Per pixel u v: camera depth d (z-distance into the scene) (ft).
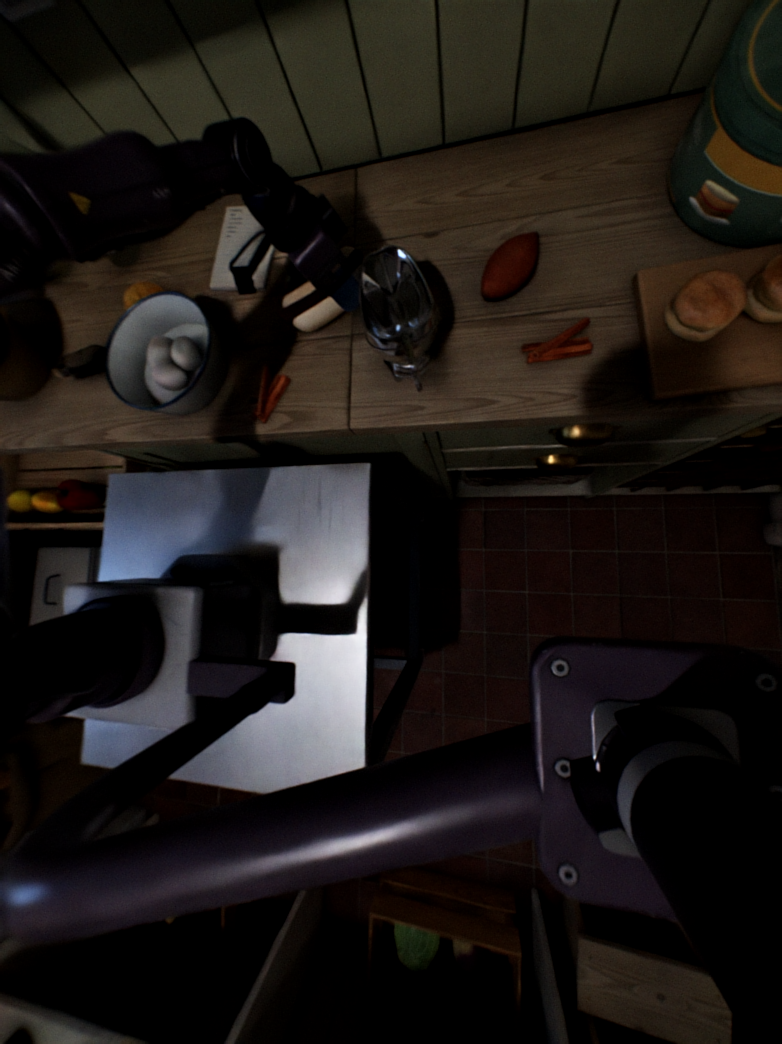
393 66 1.433
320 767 1.780
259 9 1.291
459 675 4.234
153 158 0.879
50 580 4.384
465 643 4.258
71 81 1.493
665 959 2.972
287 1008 3.375
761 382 1.289
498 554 4.289
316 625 1.864
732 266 1.344
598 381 1.455
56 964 3.615
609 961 3.020
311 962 3.893
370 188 1.777
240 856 0.341
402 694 2.812
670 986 2.918
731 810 0.186
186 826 0.385
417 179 1.728
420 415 1.596
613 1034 3.404
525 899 3.848
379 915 3.528
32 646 1.129
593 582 4.044
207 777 1.898
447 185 1.691
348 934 4.178
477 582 4.305
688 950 3.184
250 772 1.852
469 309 1.602
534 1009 3.581
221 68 1.446
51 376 2.088
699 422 1.716
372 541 1.947
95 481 3.084
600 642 0.299
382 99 1.539
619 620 3.949
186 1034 3.362
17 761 3.652
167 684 1.362
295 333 1.777
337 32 1.341
